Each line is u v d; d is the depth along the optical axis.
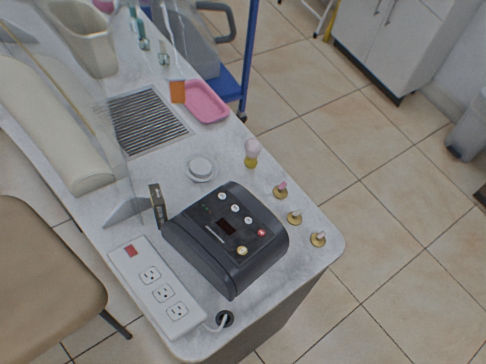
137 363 1.339
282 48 2.340
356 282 1.728
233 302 0.746
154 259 0.713
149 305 0.673
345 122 2.192
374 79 2.393
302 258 0.833
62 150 0.741
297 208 0.892
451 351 1.697
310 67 2.329
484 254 2.014
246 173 0.897
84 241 1.482
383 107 2.343
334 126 2.153
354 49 2.303
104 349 1.331
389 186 2.057
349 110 2.247
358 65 2.427
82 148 0.758
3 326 0.857
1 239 0.938
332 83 2.316
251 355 1.454
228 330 0.719
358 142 2.147
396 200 2.024
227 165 0.893
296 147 2.004
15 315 0.870
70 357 1.293
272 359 1.468
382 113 2.317
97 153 0.780
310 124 2.108
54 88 0.860
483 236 2.072
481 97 1.980
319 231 0.879
